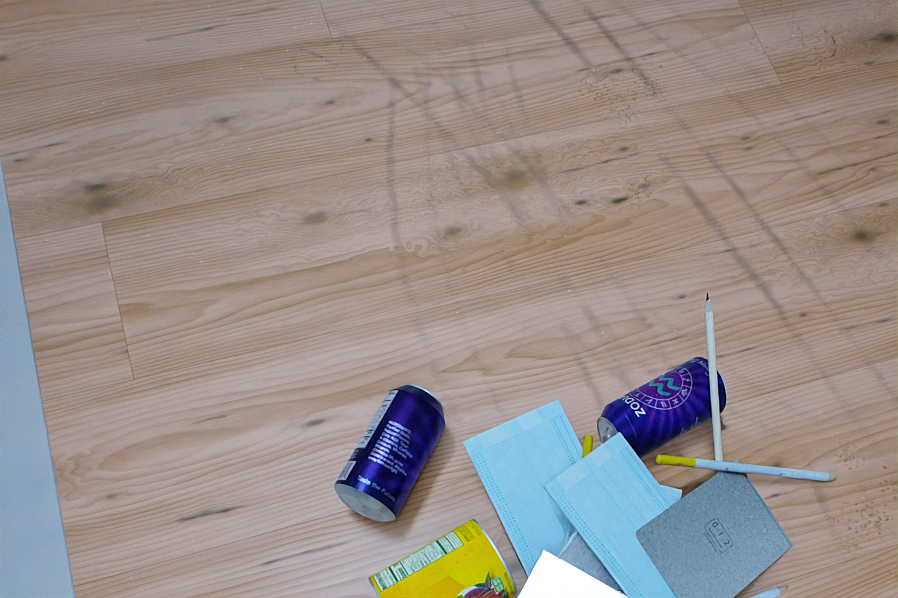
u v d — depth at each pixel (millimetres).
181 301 639
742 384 659
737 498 603
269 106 707
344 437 614
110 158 676
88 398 607
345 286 656
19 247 642
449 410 629
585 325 664
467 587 512
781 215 717
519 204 696
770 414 652
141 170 675
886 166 745
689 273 689
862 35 795
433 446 585
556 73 746
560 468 579
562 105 735
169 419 607
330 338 640
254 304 644
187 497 589
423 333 649
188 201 669
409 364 639
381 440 550
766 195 722
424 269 668
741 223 710
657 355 661
